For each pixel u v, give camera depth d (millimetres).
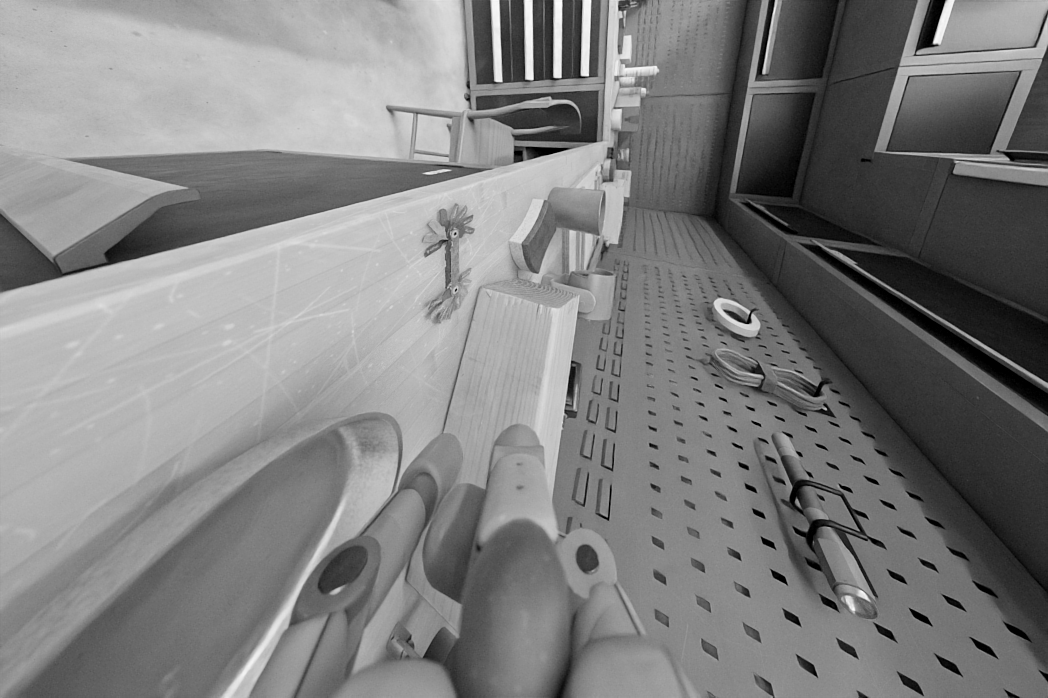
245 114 641
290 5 706
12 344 55
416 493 100
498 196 247
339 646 61
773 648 250
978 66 736
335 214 128
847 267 649
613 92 1183
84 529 64
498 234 252
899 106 813
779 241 843
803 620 265
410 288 154
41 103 422
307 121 762
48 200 138
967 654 248
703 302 760
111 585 53
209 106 586
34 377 57
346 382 122
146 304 70
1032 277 500
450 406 195
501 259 262
